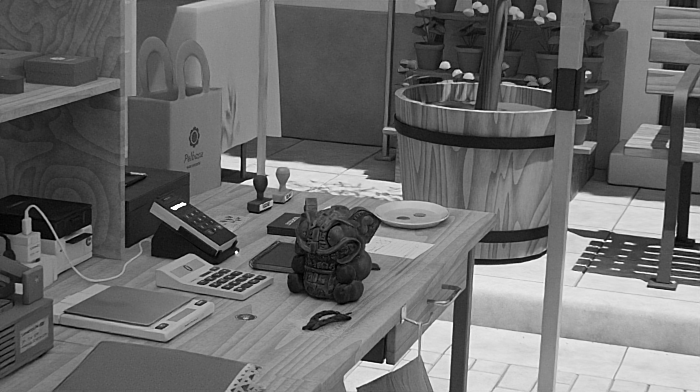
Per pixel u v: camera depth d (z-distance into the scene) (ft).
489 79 15.471
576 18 8.644
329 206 8.933
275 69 18.685
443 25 20.197
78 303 6.610
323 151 20.927
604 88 18.681
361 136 21.381
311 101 21.525
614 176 19.312
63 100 6.825
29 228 7.007
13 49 7.531
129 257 7.650
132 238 7.859
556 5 19.238
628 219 17.503
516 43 20.318
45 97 6.729
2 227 7.289
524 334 14.282
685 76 14.958
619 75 19.938
